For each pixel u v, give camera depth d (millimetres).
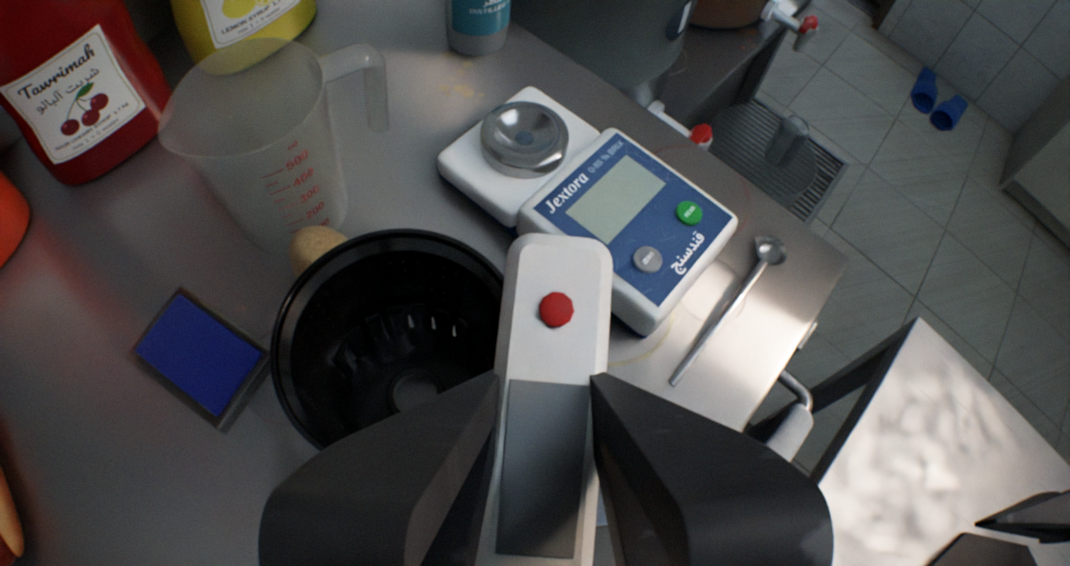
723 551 67
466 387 124
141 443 328
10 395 327
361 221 412
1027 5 1489
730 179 458
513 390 132
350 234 406
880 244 1517
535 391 132
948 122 1765
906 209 1586
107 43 342
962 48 1768
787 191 1229
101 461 319
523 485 130
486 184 403
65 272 372
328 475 78
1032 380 1373
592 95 484
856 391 1318
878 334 1392
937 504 464
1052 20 1452
